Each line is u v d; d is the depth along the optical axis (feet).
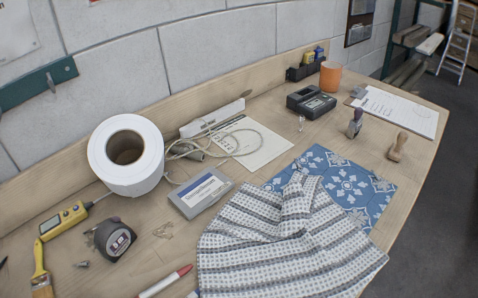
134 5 1.534
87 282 1.193
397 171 1.714
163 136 2.135
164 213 1.588
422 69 6.555
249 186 1.716
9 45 1.068
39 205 1.556
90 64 1.533
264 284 1.177
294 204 1.386
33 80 1.265
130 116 1.573
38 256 1.256
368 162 1.821
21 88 1.226
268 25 2.513
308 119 2.333
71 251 1.351
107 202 1.677
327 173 1.765
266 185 1.722
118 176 1.399
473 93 8.870
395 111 2.361
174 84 2.110
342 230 1.375
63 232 1.465
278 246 1.339
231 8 2.118
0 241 1.357
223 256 1.319
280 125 2.281
